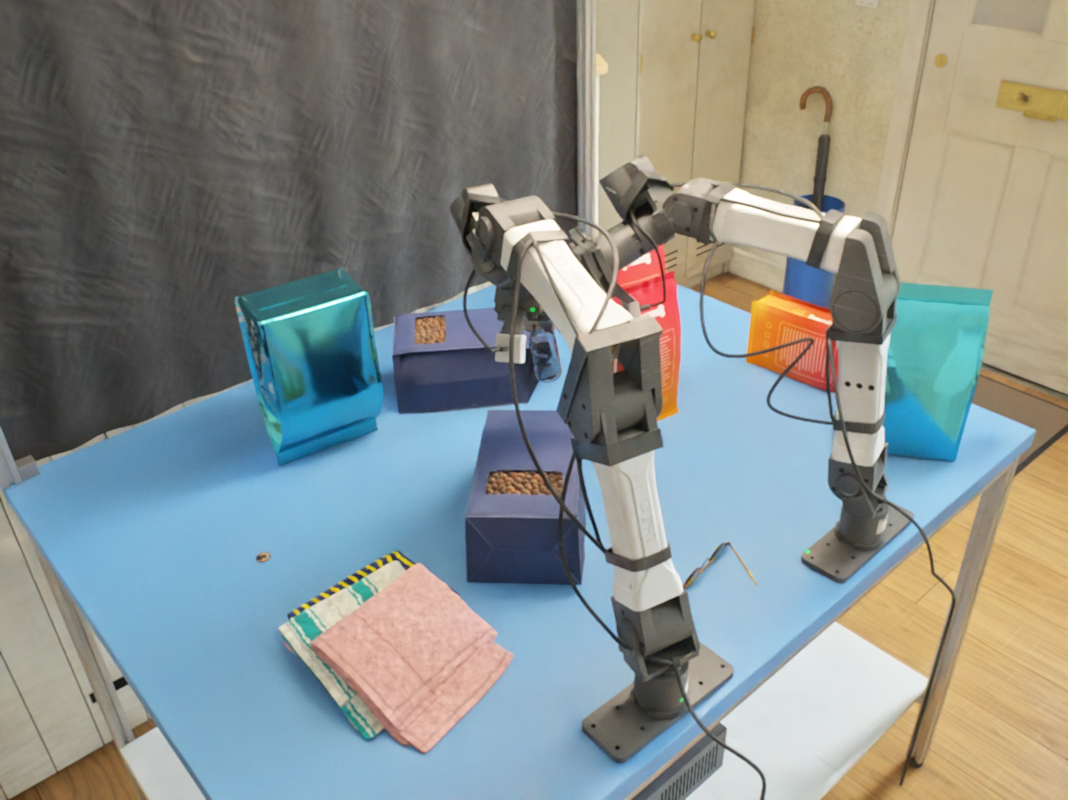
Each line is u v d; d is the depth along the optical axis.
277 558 1.370
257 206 1.674
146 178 1.530
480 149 1.972
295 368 1.432
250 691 1.165
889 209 3.471
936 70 3.164
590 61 2.022
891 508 1.406
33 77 1.364
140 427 1.672
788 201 3.814
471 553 1.287
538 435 1.395
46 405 1.564
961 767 2.039
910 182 3.388
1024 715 2.147
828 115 3.496
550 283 0.992
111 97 1.443
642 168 1.259
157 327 1.642
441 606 1.198
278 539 1.405
